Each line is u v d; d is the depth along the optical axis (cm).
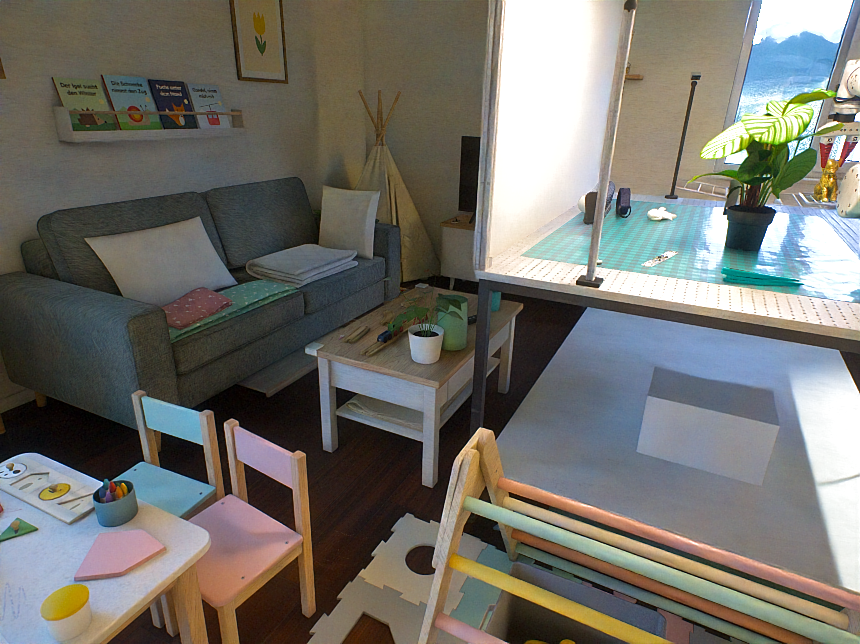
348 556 171.0
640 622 129.0
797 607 114.3
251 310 247.6
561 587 135.4
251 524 142.7
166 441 225.2
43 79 233.5
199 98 297.9
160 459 214.1
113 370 201.1
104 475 204.6
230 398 258.1
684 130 271.3
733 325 129.2
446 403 220.4
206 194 285.9
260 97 339.3
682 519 157.9
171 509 147.2
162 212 260.0
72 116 241.3
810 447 194.0
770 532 154.5
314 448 222.9
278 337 264.2
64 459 213.0
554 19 174.3
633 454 186.4
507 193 165.7
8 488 124.3
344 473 208.6
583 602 134.1
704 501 165.4
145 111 265.7
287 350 272.2
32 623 94.5
